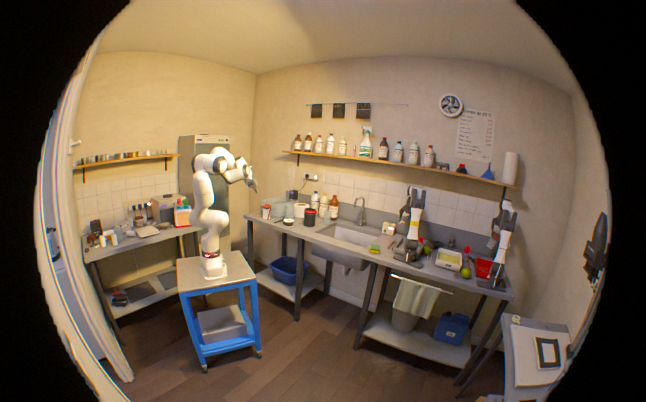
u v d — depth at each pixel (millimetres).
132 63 1180
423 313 1257
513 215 1049
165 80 1550
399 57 1587
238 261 1483
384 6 907
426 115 1604
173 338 1501
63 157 518
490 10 555
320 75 2010
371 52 1620
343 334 1879
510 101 1202
